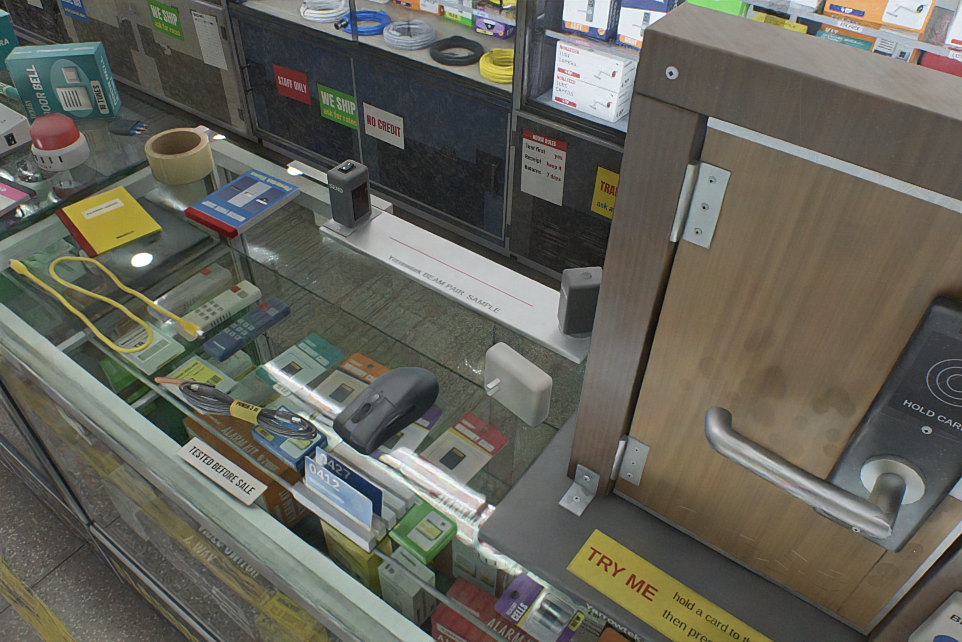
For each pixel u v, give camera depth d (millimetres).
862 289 435
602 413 633
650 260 508
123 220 1043
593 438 660
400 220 1044
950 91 368
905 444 453
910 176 372
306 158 2851
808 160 411
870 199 402
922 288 412
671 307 533
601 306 561
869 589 571
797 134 396
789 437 534
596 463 679
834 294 448
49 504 1579
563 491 709
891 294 425
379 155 2588
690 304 521
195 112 3228
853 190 405
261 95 2834
